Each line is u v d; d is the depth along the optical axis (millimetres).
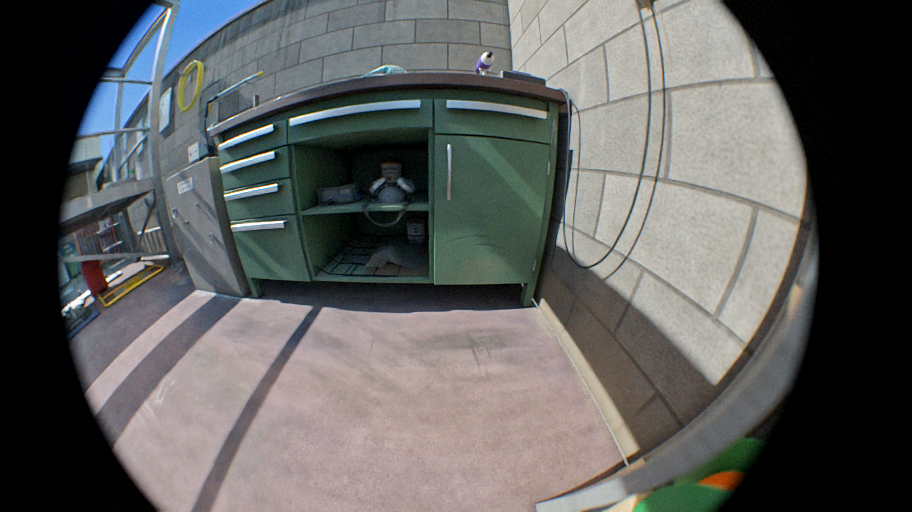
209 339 523
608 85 333
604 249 466
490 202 665
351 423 397
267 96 901
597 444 293
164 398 210
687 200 206
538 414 416
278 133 539
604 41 273
